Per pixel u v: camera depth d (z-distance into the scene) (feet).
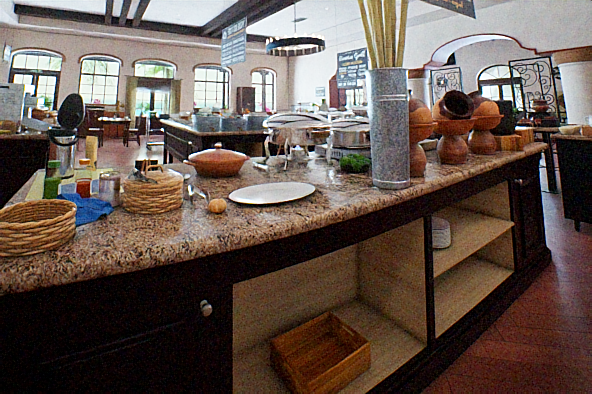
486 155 5.832
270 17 31.232
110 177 3.096
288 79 46.573
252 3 24.569
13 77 28.908
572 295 5.143
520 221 5.914
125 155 21.644
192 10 28.835
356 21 31.445
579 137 7.876
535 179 6.623
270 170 5.235
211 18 31.584
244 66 43.152
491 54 29.779
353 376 3.392
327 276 4.863
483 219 6.007
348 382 3.332
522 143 6.081
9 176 8.341
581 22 16.922
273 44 19.746
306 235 3.046
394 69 4.119
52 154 3.930
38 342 1.829
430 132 4.519
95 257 1.999
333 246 3.244
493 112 5.889
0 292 1.646
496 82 29.266
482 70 30.710
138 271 2.198
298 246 2.973
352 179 4.485
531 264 5.853
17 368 1.737
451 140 5.322
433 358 3.764
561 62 17.854
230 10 27.580
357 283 5.161
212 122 12.623
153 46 37.103
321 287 4.761
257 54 44.590
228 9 28.059
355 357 3.464
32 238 1.960
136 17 28.312
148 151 24.038
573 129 8.203
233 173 4.787
